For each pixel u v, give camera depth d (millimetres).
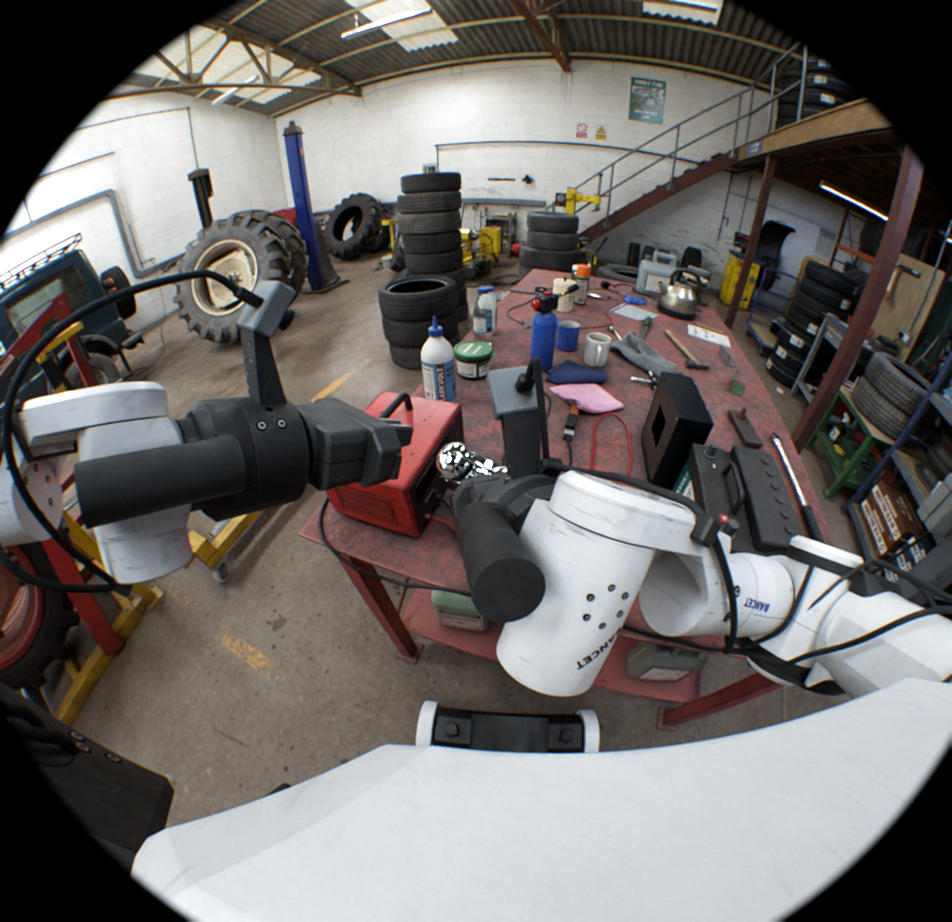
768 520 442
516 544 170
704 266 5312
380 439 279
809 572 214
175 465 142
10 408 68
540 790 52
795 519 441
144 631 1214
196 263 2902
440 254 2988
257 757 936
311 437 251
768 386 2904
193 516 1753
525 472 275
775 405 2653
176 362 3442
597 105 3966
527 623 179
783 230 4014
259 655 1237
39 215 1976
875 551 1369
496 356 1175
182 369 3260
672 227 5078
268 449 210
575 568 165
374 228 5983
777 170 3024
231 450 170
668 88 3299
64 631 926
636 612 546
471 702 1169
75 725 763
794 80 1559
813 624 209
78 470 101
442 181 2503
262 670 1193
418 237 2844
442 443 647
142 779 65
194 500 157
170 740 891
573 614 165
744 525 467
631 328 1412
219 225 2809
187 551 183
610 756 62
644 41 2550
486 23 2659
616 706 1136
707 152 3861
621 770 56
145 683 1036
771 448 854
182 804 715
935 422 2243
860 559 200
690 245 5164
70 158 1923
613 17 2160
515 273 5257
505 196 5760
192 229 5062
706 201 4484
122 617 1168
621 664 1080
